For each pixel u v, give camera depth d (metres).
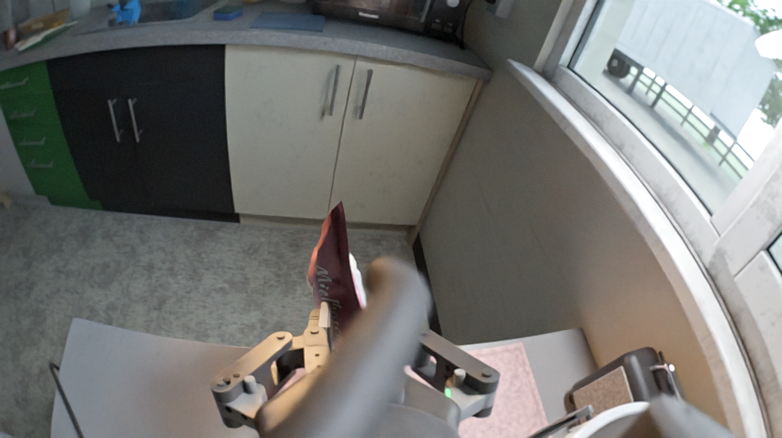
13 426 0.352
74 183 0.956
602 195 0.538
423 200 1.358
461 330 1.034
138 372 0.298
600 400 0.347
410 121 1.076
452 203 1.191
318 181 1.207
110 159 0.937
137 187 1.062
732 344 0.234
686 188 0.386
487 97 0.978
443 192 1.276
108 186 1.020
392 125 1.078
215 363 0.351
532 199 0.751
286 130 1.028
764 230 0.224
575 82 0.635
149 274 1.084
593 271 0.544
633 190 0.416
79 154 0.873
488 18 0.964
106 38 0.600
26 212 0.964
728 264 0.279
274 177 1.160
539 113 0.731
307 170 1.162
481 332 0.914
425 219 1.443
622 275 0.474
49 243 0.944
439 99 1.027
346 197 1.286
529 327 0.709
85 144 0.855
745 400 0.173
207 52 0.777
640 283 0.433
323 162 1.148
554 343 0.500
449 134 1.135
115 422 0.238
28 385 0.514
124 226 1.183
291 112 0.984
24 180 0.841
